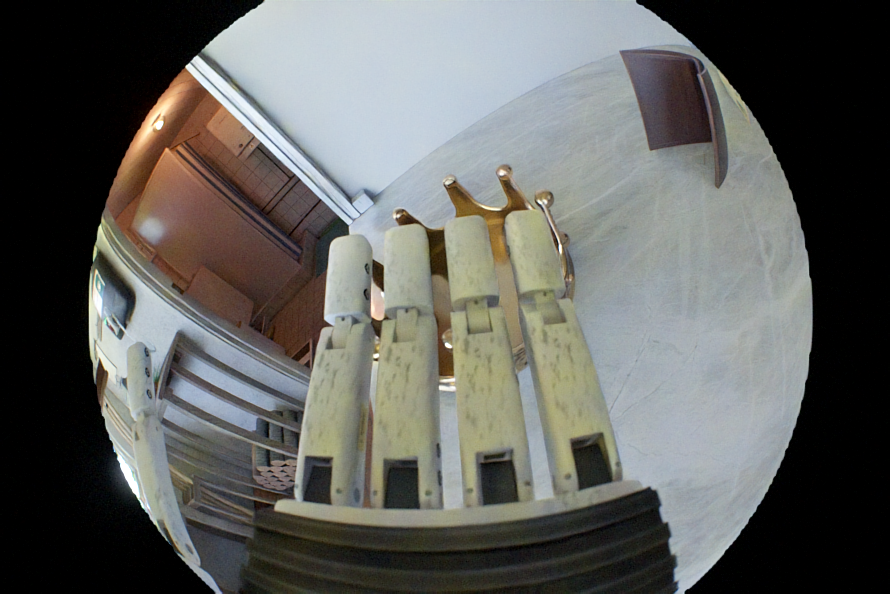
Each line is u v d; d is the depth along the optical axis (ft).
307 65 1.027
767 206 0.414
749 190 0.473
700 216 0.564
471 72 1.314
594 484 0.165
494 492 0.177
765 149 0.406
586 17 1.060
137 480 2.134
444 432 0.679
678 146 0.694
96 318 1.712
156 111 2.166
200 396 3.635
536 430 0.571
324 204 9.593
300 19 0.781
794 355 0.264
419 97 1.354
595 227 0.739
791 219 0.316
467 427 0.206
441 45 1.160
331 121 1.299
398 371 0.242
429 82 1.306
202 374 3.409
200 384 2.786
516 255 0.291
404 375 0.239
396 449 0.201
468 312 0.279
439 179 1.346
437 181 1.345
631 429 0.468
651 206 0.666
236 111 0.971
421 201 1.318
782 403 0.257
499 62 1.297
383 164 1.564
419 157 1.599
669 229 0.607
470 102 1.444
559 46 1.251
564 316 0.257
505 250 0.851
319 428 0.216
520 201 0.781
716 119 0.387
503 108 1.470
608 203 0.753
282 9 0.646
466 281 0.282
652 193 0.682
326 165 1.456
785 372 0.278
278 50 0.884
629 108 0.916
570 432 0.192
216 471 3.372
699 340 0.461
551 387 0.216
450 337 0.512
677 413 0.428
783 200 0.349
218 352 3.312
